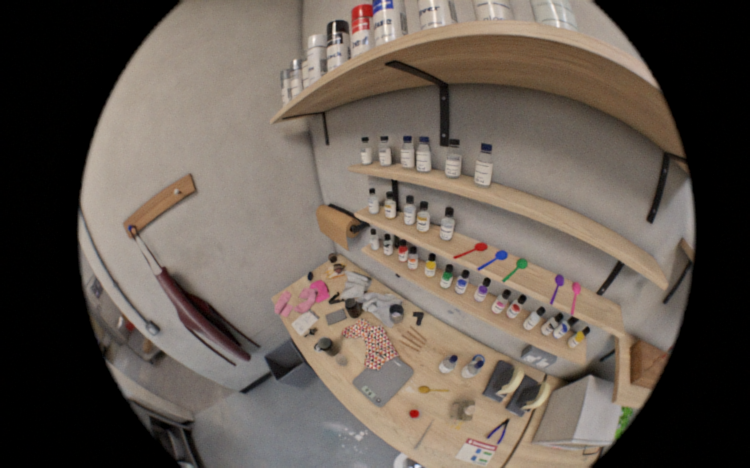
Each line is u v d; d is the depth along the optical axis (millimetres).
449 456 236
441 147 419
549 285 293
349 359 638
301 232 1025
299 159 849
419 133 440
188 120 303
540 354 379
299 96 346
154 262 307
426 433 343
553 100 170
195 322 500
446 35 105
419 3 111
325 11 312
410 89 380
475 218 447
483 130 321
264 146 670
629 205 108
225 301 701
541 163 260
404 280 839
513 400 350
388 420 405
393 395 486
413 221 550
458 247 450
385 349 661
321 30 395
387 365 599
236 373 772
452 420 372
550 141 222
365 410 442
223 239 644
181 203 412
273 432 593
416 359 626
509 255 401
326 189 973
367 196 737
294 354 1186
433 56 165
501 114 272
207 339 589
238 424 510
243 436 421
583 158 178
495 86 243
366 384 528
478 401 414
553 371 368
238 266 745
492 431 277
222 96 384
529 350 418
